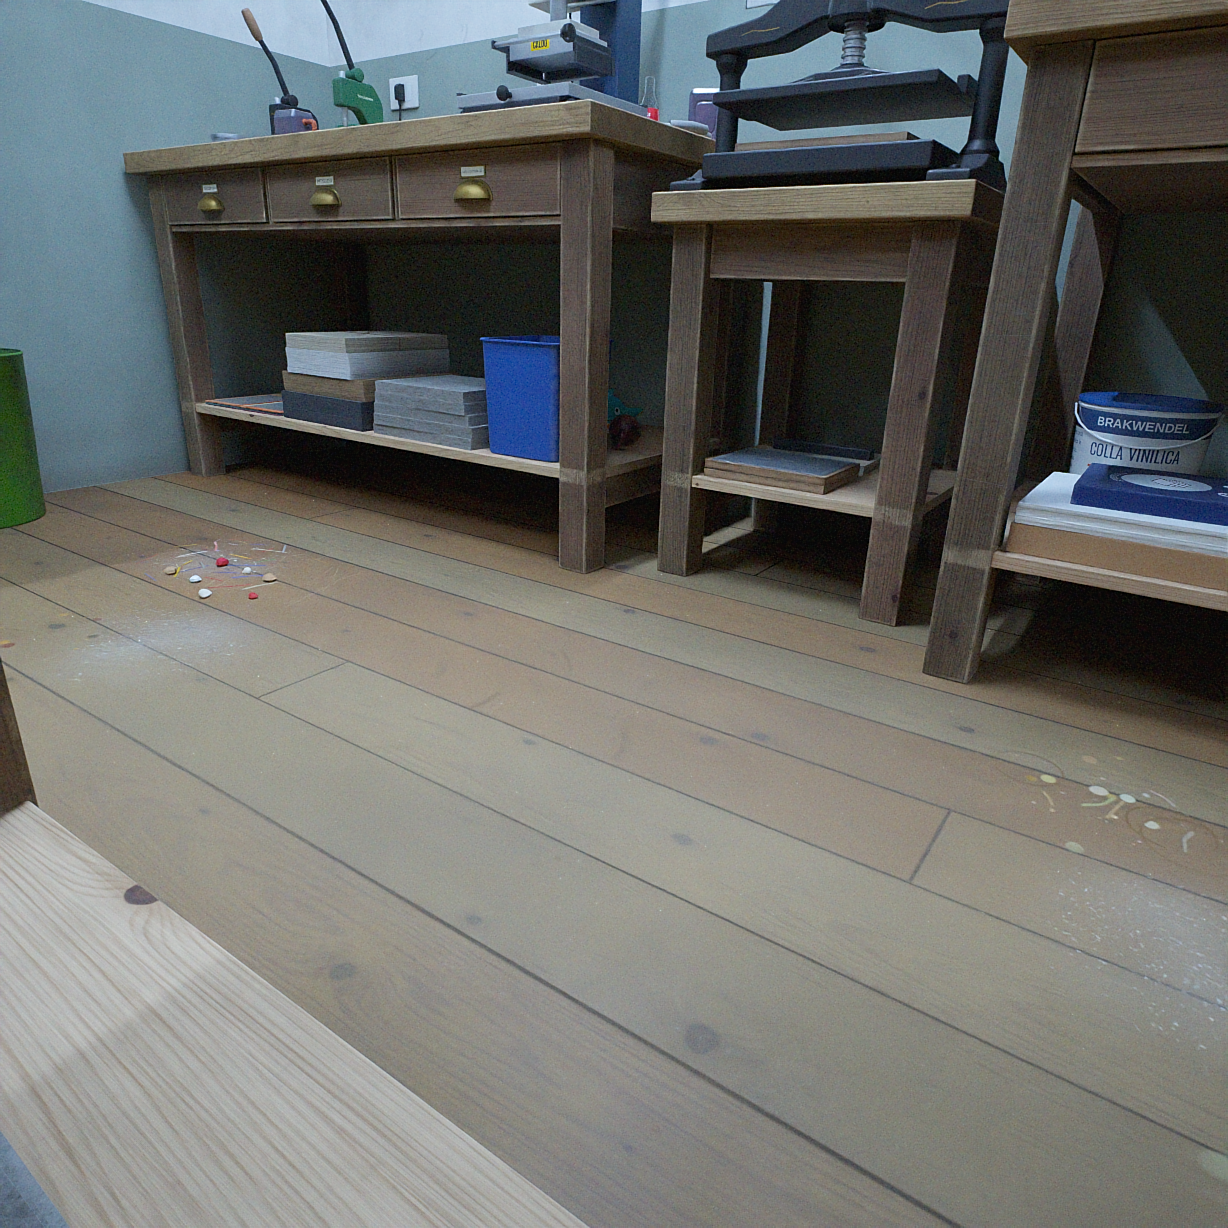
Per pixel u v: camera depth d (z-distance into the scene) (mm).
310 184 1885
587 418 1628
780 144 1415
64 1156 347
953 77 1692
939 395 1405
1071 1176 571
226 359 2570
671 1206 544
